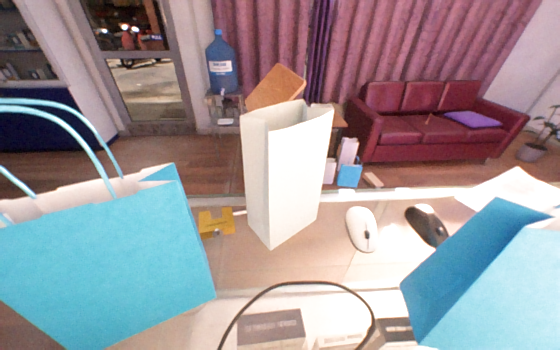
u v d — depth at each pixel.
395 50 2.247
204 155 2.423
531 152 2.241
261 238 0.412
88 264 0.216
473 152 2.123
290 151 0.283
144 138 2.753
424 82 2.169
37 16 1.773
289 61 2.270
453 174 2.141
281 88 1.335
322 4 1.913
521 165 2.270
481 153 2.136
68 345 0.252
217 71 1.810
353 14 2.004
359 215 0.419
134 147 2.567
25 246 0.184
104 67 2.291
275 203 0.328
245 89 2.326
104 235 0.209
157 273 0.259
